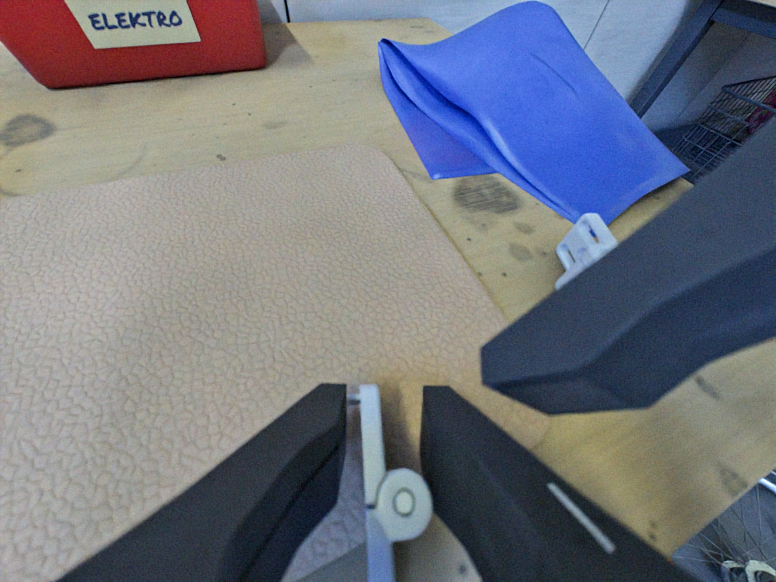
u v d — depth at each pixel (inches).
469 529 2.59
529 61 8.93
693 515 3.98
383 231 6.50
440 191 7.78
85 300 5.05
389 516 2.68
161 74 10.36
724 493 4.15
